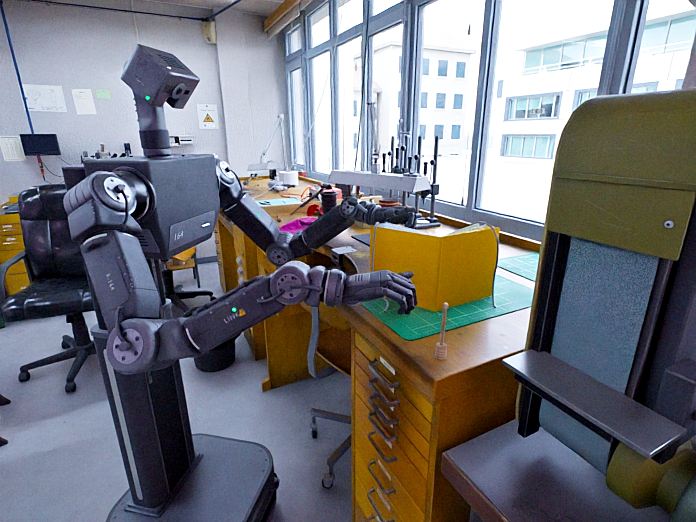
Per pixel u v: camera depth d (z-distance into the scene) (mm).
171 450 1225
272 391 2123
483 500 557
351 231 1613
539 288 532
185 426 1292
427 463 741
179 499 1228
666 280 411
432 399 655
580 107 469
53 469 1636
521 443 649
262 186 3006
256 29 3834
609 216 430
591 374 495
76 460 1681
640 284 428
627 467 461
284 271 612
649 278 419
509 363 522
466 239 864
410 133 2199
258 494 1244
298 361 2170
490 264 928
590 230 452
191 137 3775
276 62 4004
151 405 1118
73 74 3294
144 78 815
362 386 968
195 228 977
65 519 1423
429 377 654
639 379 450
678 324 418
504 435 667
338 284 619
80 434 1826
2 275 2064
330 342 1605
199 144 3888
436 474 725
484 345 744
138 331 638
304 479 1582
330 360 1476
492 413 753
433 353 718
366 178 1547
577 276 493
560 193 479
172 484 1240
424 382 670
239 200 1147
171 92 854
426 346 741
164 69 800
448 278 870
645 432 401
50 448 1746
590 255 474
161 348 640
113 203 719
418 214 1786
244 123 3952
